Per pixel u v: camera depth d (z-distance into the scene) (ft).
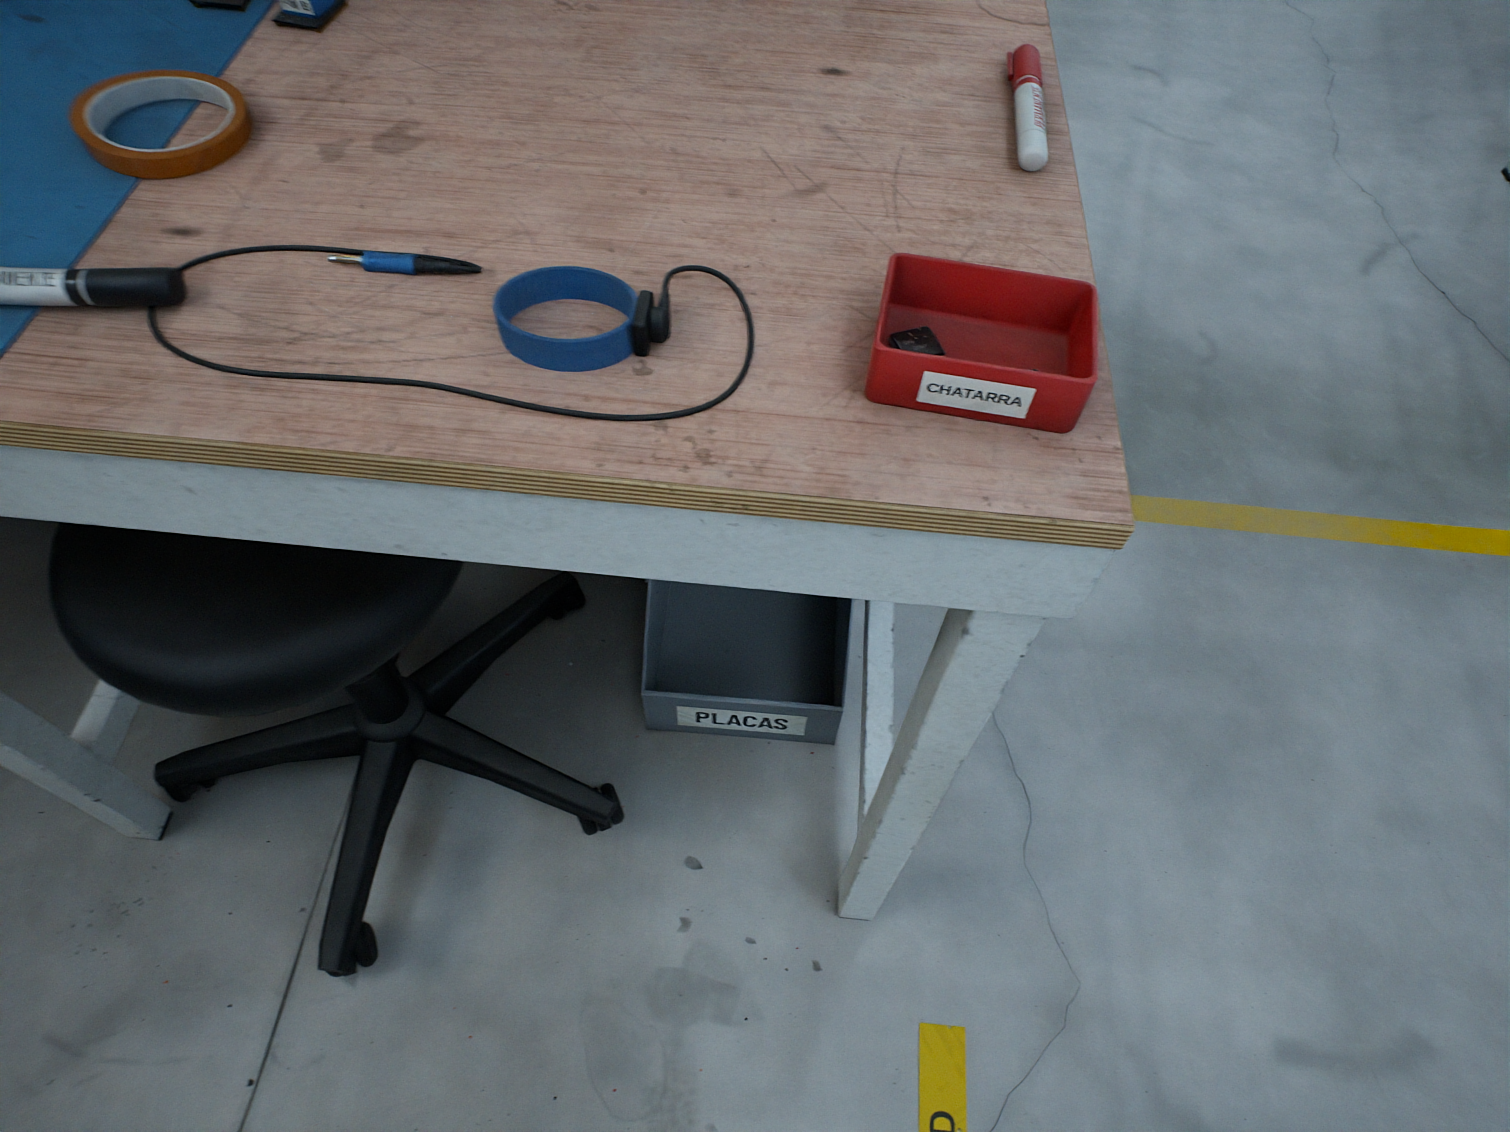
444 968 3.385
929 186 1.781
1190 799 3.823
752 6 2.142
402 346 1.506
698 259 1.645
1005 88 1.983
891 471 1.396
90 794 3.166
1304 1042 3.330
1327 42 7.218
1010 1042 3.309
